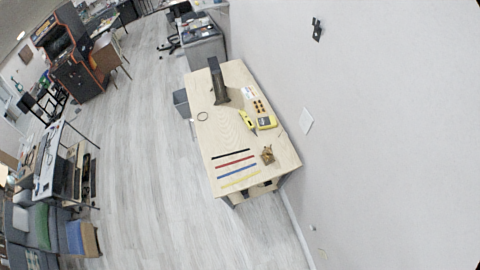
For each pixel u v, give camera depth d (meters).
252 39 0.909
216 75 0.813
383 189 0.321
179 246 1.249
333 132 0.510
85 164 1.696
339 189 0.546
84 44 1.757
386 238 0.299
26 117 2.876
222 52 1.686
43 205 0.938
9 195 1.194
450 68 0.088
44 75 3.098
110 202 1.466
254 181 0.773
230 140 0.889
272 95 0.948
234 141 0.885
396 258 0.239
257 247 1.215
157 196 1.496
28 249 0.617
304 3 0.384
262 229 1.292
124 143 1.835
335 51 0.370
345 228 0.533
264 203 1.405
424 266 0.123
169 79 2.321
